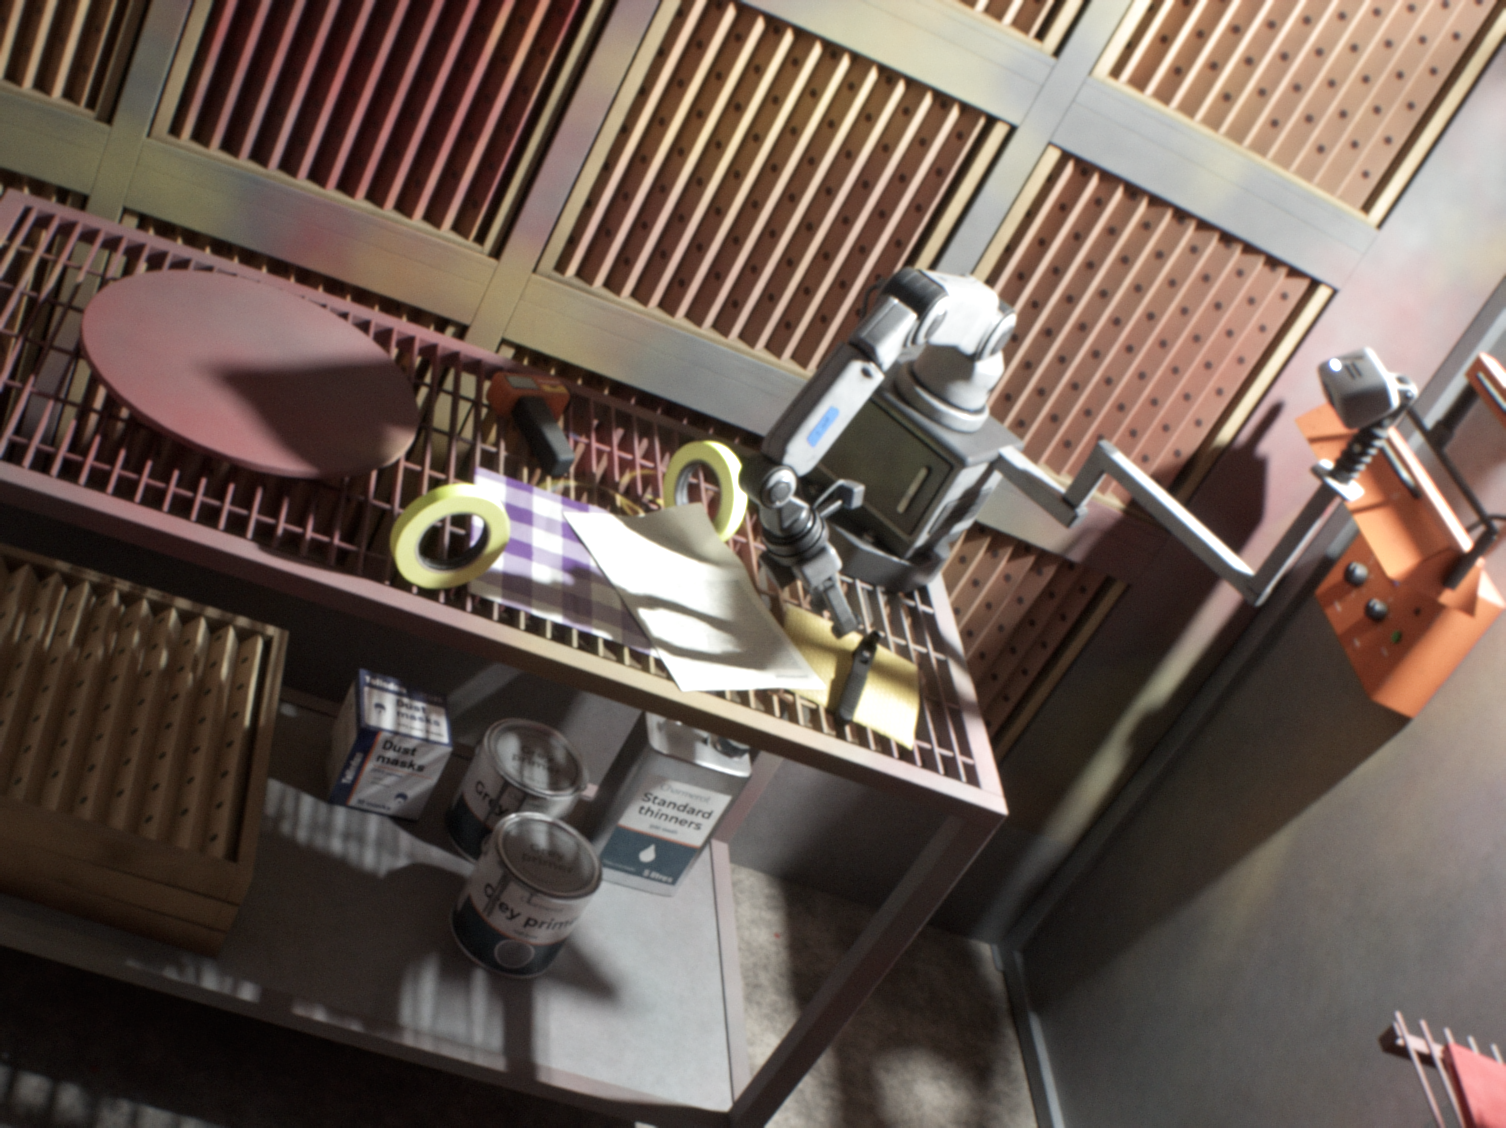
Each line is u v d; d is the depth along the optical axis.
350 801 2.619
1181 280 2.528
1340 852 2.559
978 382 2.211
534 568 2.049
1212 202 2.423
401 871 2.581
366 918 2.490
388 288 2.540
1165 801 3.040
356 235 2.485
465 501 1.872
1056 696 3.012
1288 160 2.396
